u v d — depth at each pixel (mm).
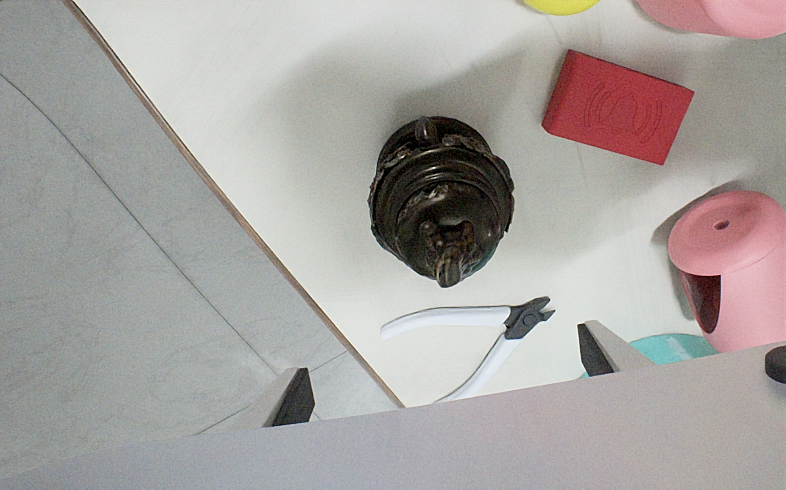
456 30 338
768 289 344
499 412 60
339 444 58
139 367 1192
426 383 424
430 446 56
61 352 1148
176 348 1191
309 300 384
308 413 130
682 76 373
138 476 55
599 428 55
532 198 386
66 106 984
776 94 390
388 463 54
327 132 346
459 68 346
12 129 982
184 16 309
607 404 59
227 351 1214
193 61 318
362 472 53
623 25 354
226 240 1127
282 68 328
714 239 363
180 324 1173
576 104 345
